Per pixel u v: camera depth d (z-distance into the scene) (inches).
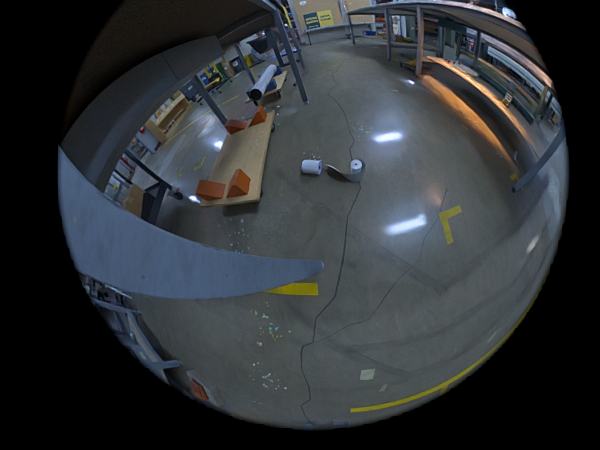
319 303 15.16
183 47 10.27
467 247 12.19
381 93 38.87
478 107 26.08
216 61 145.15
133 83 4.71
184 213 31.46
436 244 14.98
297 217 23.78
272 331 12.97
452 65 26.75
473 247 11.57
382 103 35.71
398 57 60.98
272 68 57.68
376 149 27.48
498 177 14.26
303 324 13.41
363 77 48.17
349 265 17.57
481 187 15.69
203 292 2.30
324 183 26.20
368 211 21.35
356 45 95.59
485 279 7.05
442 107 29.82
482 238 11.33
